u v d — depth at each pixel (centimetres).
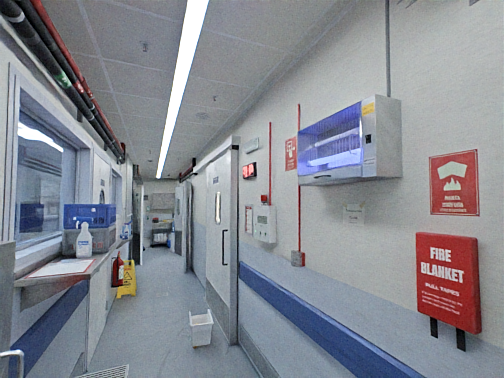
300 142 147.8
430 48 92.3
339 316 133.9
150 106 266.8
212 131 360.4
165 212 993.7
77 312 209.1
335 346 131.3
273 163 211.1
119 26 146.4
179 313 367.4
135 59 179.6
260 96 239.1
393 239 104.9
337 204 137.4
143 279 532.1
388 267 106.8
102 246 173.3
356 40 126.2
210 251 383.1
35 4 108.4
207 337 282.0
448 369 84.9
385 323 107.6
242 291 276.1
